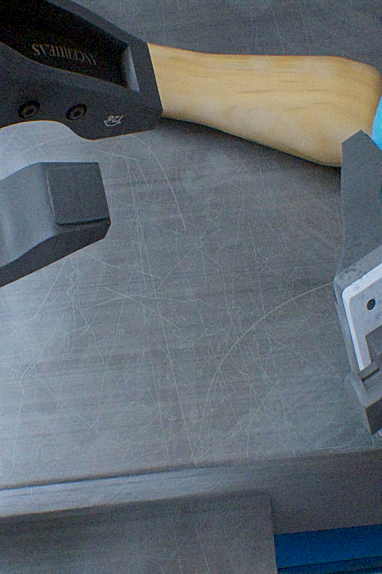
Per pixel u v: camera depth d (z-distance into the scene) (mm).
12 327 552
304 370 543
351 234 364
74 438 534
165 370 544
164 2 609
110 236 566
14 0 299
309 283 557
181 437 533
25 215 365
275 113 549
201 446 532
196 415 537
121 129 325
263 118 552
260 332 549
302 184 574
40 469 530
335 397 538
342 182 384
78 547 611
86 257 563
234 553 609
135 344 548
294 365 544
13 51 281
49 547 611
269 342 547
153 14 606
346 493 629
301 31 602
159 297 556
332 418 535
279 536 1030
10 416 538
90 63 319
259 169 577
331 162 556
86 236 371
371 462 545
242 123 557
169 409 538
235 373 543
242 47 599
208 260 561
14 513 558
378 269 333
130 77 324
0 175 578
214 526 614
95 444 533
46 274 560
